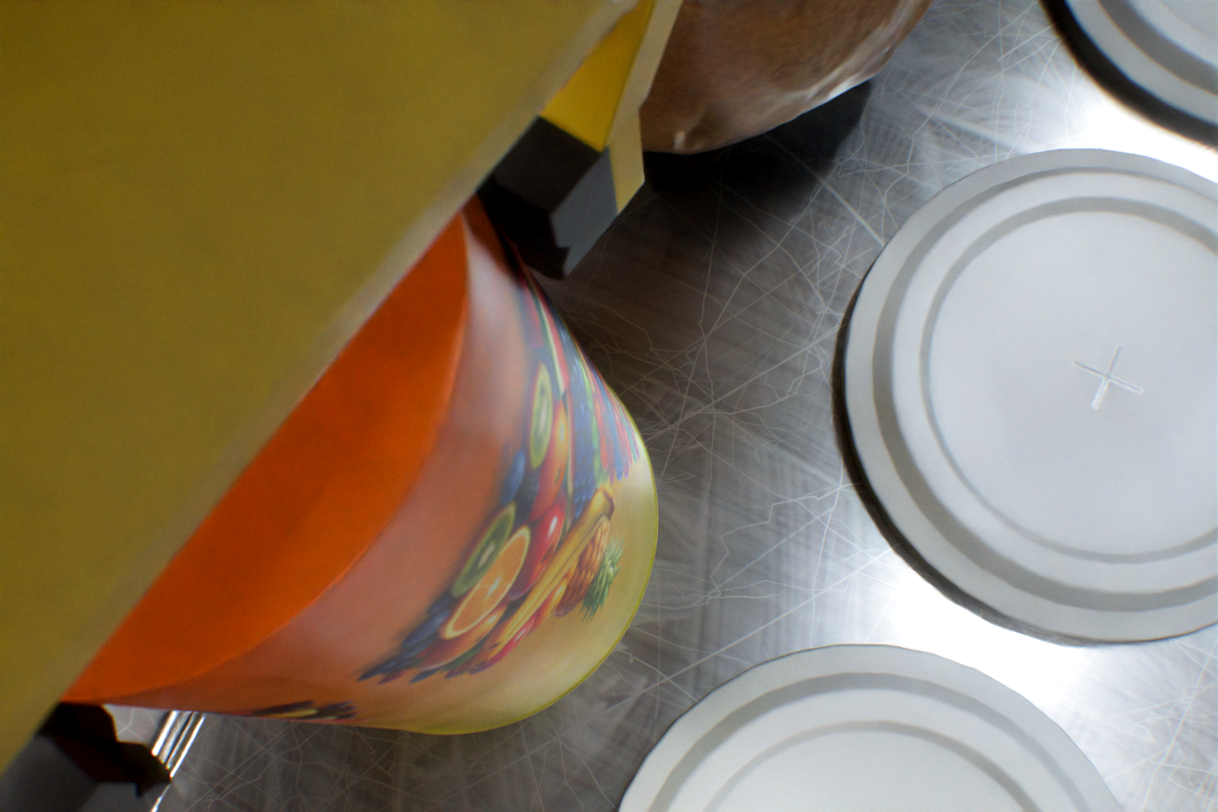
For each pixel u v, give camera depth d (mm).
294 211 54
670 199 224
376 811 203
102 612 60
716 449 212
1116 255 202
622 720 202
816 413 211
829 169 222
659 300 219
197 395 56
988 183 210
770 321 216
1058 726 188
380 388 88
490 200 116
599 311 220
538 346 115
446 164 63
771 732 188
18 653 55
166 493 58
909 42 226
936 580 202
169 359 52
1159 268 201
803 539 206
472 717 176
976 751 184
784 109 186
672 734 195
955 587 197
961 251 203
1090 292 201
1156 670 194
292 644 89
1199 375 196
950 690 190
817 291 216
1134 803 190
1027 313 202
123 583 60
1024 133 219
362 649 102
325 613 88
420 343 88
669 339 217
